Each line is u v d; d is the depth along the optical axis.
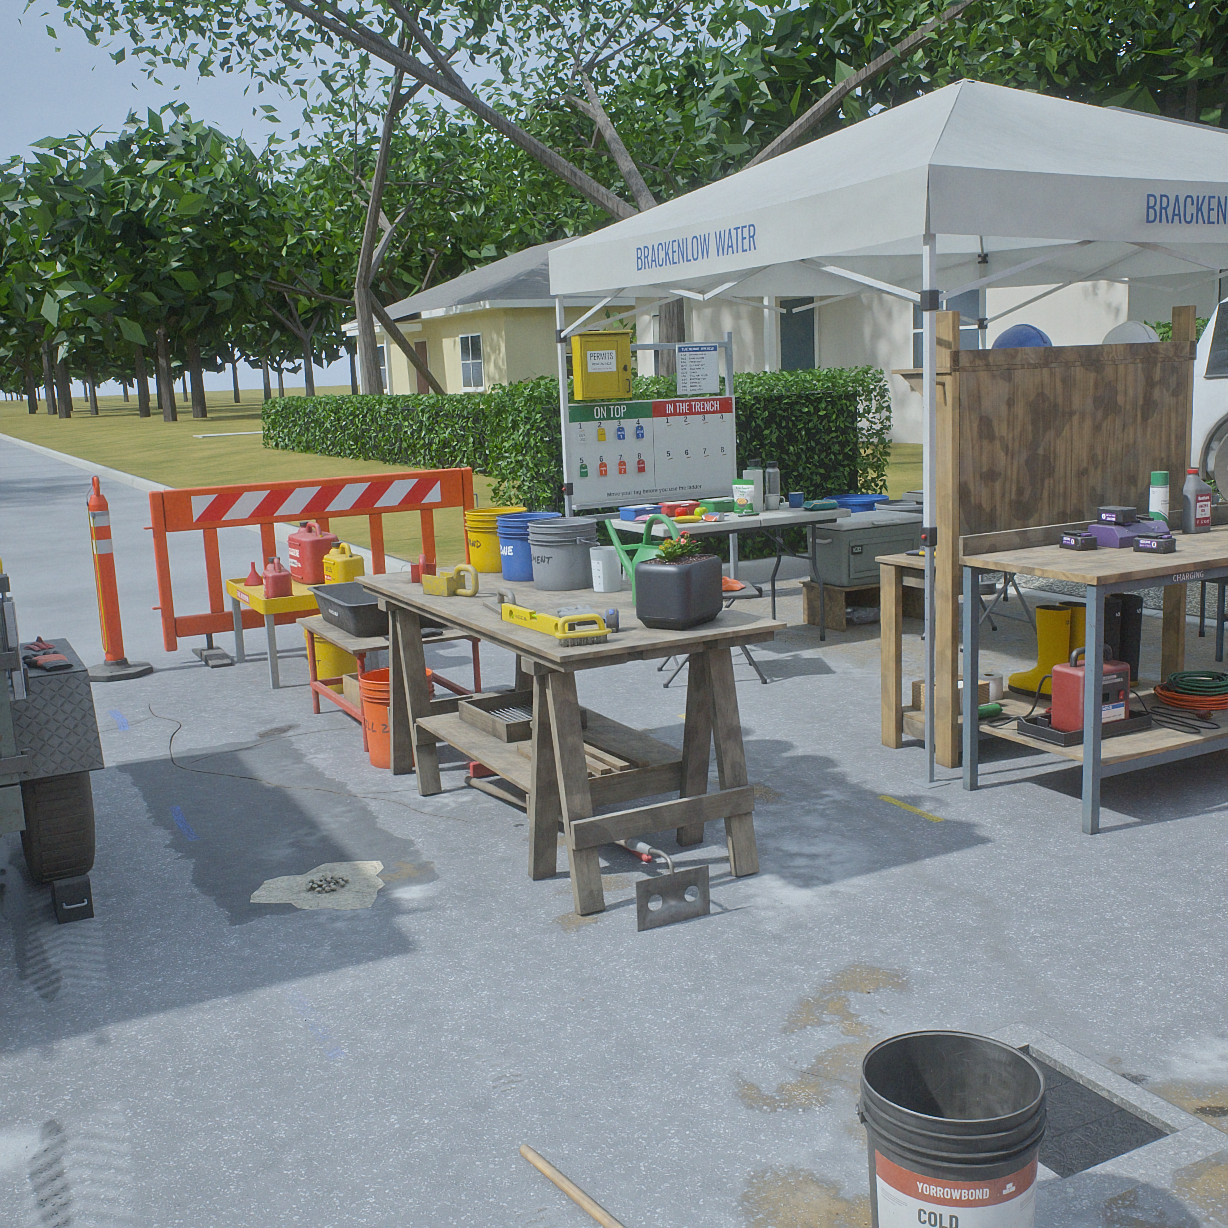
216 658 7.732
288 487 7.966
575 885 3.942
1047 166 5.025
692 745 4.353
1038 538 4.951
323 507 8.079
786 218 5.350
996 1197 2.183
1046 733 4.644
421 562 5.009
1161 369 5.426
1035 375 5.122
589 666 3.773
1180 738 4.633
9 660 3.282
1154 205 5.083
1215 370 9.991
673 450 8.972
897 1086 2.431
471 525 5.307
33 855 4.165
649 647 3.819
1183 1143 2.694
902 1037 2.426
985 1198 2.179
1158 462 5.492
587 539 4.792
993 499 5.112
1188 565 4.447
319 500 8.062
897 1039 2.421
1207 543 4.855
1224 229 5.288
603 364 8.532
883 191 4.822
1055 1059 3.037
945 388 4.974
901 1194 2.229
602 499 8.779
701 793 4.437
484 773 5.345
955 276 8.596
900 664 5.443
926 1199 2.199
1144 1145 2.731
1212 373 10.010
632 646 3.793
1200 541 4.912
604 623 4.142
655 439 8.898
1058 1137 2.772
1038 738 4.681
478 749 4.656
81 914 4.076
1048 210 4.867
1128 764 4.473
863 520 7.880
